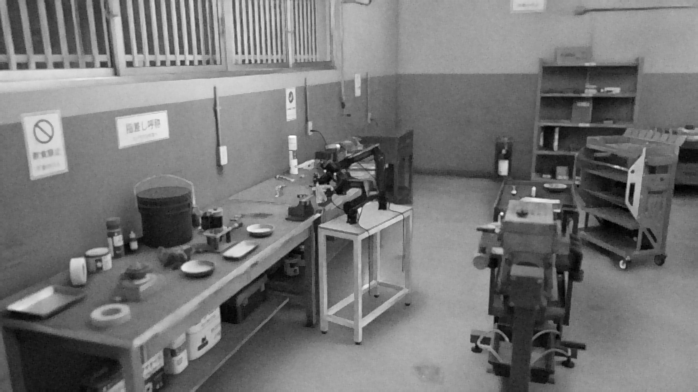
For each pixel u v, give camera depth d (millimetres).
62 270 2575
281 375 3144
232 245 2888
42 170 2431
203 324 2981
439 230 5719
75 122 2586
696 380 3061
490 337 3302
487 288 4284
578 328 3647
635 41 7124
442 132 8202
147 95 3046
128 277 2314
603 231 5233
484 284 4360
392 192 6496
